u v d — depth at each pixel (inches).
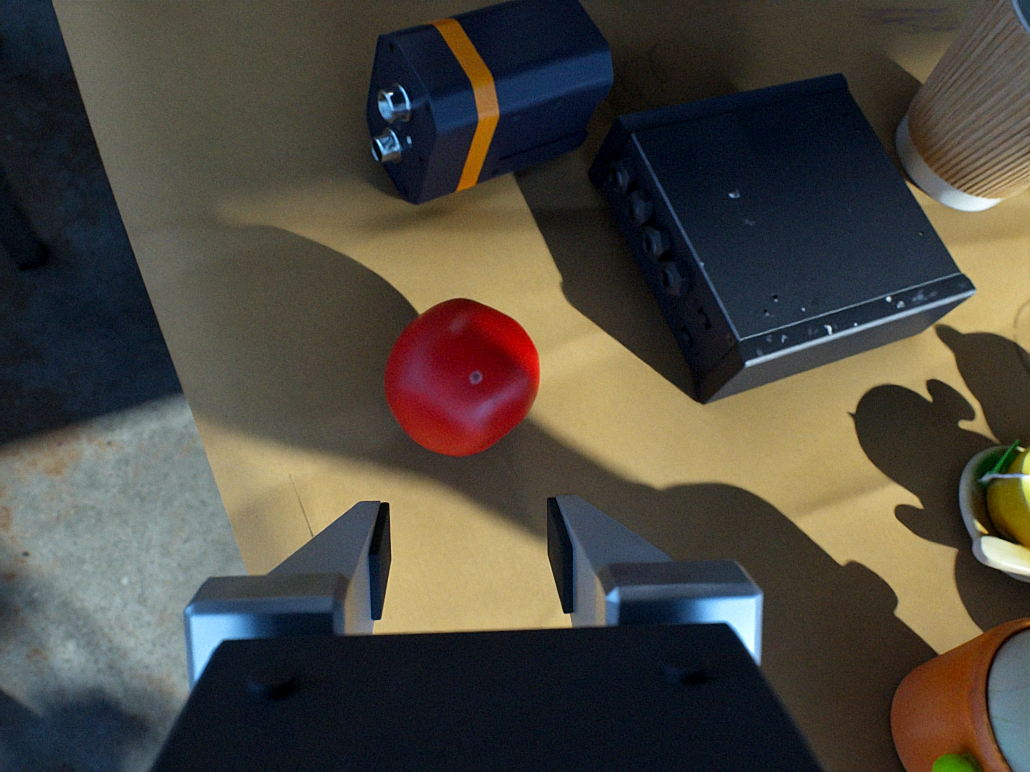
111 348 52.48
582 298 18.00
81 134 57.57
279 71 18.62
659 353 17.87
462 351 14.05
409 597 14.97
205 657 5.33
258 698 4.41
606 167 18.58
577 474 16.48
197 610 5.30
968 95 18.89
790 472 17.43
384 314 16.93
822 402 18.23
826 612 16.44
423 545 15.36
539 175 18.98
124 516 48.96
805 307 16.76
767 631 16.06
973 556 17.56
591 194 19.07
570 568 7.32
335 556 6.66
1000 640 13.90
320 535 7.27
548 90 16.45
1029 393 19.45
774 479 17.30
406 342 14.39
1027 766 13.03
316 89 18.64
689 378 17.79
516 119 16.58
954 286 17.74
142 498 49.53
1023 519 16.66
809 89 19.06
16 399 50.19
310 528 15.09
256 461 15.44
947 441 18.50
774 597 16.34
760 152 18.05
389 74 16.47
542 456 16.47
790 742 3.98
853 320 16.88
